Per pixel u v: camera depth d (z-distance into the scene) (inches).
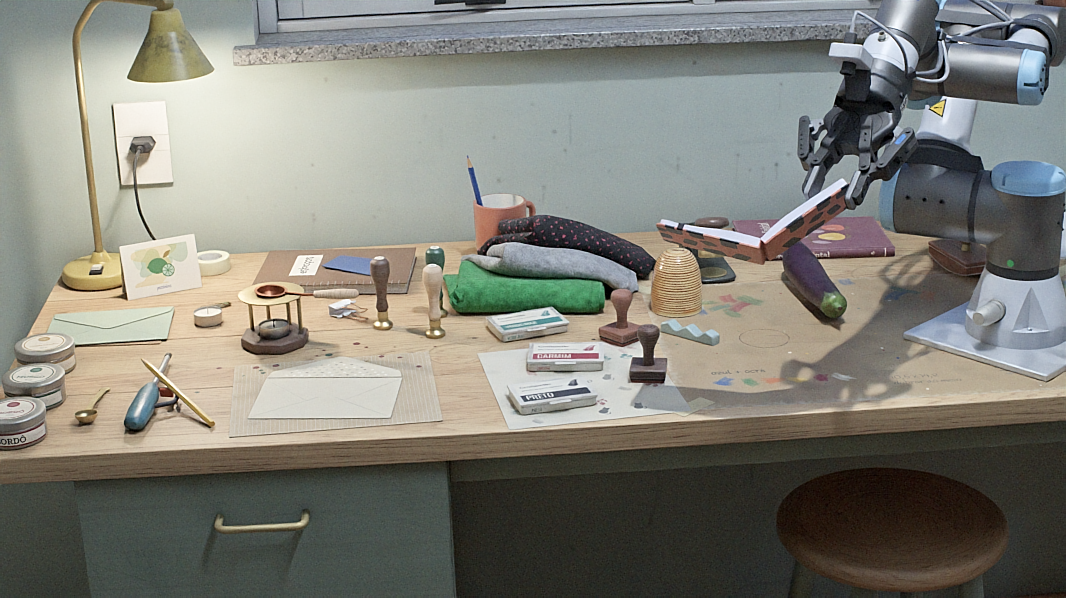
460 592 104.30
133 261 87.64
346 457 70.96
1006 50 72.47
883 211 78.56
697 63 93.35
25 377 74.67
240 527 70.98
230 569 73.18
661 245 93.62
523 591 104.61
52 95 91.16
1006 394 72.95
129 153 92.33
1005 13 77.79
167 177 93.00
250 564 73.17
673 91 93.83
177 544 72.55
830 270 88.91
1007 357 75.93
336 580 73.76
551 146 94.45
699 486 102.90
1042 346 76.71
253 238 95.05
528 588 104.56
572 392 73.26
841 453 74.79
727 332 80.90
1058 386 73.50
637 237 95.07
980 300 77.87
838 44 67.70
